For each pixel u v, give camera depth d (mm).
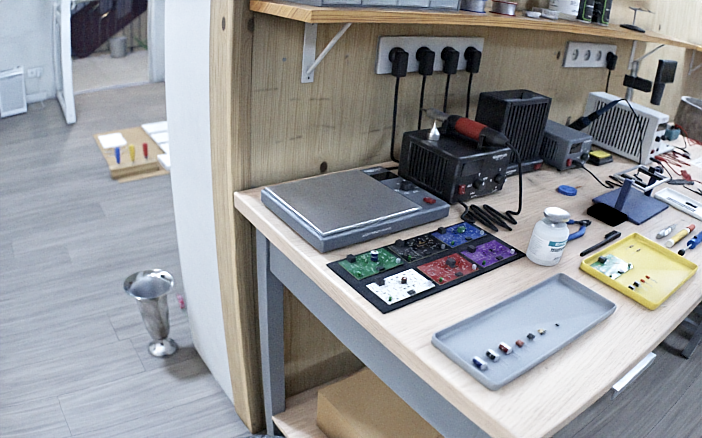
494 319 664
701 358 1738
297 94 939
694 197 1134
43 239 2133
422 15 764
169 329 1593
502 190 1055
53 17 3882
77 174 2789
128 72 5181
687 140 1623
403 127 1138
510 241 864
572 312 686
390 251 798
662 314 693
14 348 1480
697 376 1641
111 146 3205
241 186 959
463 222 904
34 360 1456
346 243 791
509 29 1186
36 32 3789
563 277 756
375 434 1042
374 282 720
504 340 626
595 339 638
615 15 1441
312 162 1036
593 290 744
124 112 3890
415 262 775
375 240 831
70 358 1508
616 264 808
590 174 1193
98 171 2849
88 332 1642
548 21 953
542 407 525
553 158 1186
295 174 1026
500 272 774
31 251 2032
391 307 671
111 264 2034
